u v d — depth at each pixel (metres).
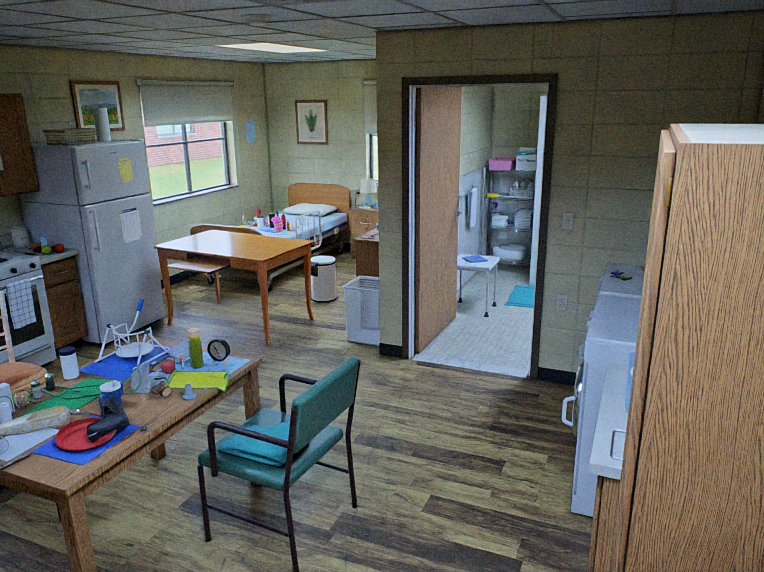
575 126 4.005
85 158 4.865
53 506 3.226
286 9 3.176
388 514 3.131
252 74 8.023
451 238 5.472
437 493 3.291
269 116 8.395
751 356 1.077
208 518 2.929
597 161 4.011
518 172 7.292
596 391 2.884
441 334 5.462
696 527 1.200
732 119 3.655
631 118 3.864
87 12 3.223
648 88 3.782
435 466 3.530
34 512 3.182
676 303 1.101
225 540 2.963
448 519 3.089
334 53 6.585
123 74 6.083
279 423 3.107
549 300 4.388
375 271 5.476
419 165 4.604
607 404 2.426
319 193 8.306
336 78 7.867
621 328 2.930
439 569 2.764
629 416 1.819
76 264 5.116
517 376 4.640
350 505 3.204
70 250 5.008
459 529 3.017
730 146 1.003
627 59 3.784
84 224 4.954
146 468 3.547
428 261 4.998
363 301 5.539
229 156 7.897
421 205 4.714
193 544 2.939
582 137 4.006
